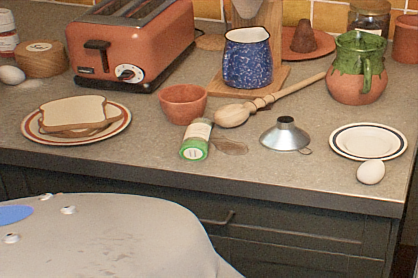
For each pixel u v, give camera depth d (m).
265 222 1.200
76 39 1.252
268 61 1.344
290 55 1.518
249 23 1.390
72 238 0.170
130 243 0.172
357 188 1.097
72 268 0.159
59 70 1.382
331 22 1.663
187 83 1.391
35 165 1.152
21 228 0.173
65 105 1.202
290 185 1.093
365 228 1.160
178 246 0.178
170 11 1.353
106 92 1.333
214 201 1.186
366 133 1.242
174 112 1.204
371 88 1.312
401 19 1.545
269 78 1.369
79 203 0.193
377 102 1.372
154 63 1.296
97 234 0.173
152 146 1.169
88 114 1.180
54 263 0.160
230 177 1.102
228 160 1.145
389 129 1.245
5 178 1.223
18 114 1.235
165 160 1.133
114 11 1.378
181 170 1.110
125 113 1.233
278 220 1.192
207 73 1.439
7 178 1.222
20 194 1.245
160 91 1.224
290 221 1.188
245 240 1.230
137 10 1.338
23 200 0.199
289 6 1.653
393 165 1.166
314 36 1.630
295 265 1.252
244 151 1.174
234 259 1.279
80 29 1.246
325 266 1.240
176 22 1.368
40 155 1.134
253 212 1.189
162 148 1.165
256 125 1.257
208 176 1.104
